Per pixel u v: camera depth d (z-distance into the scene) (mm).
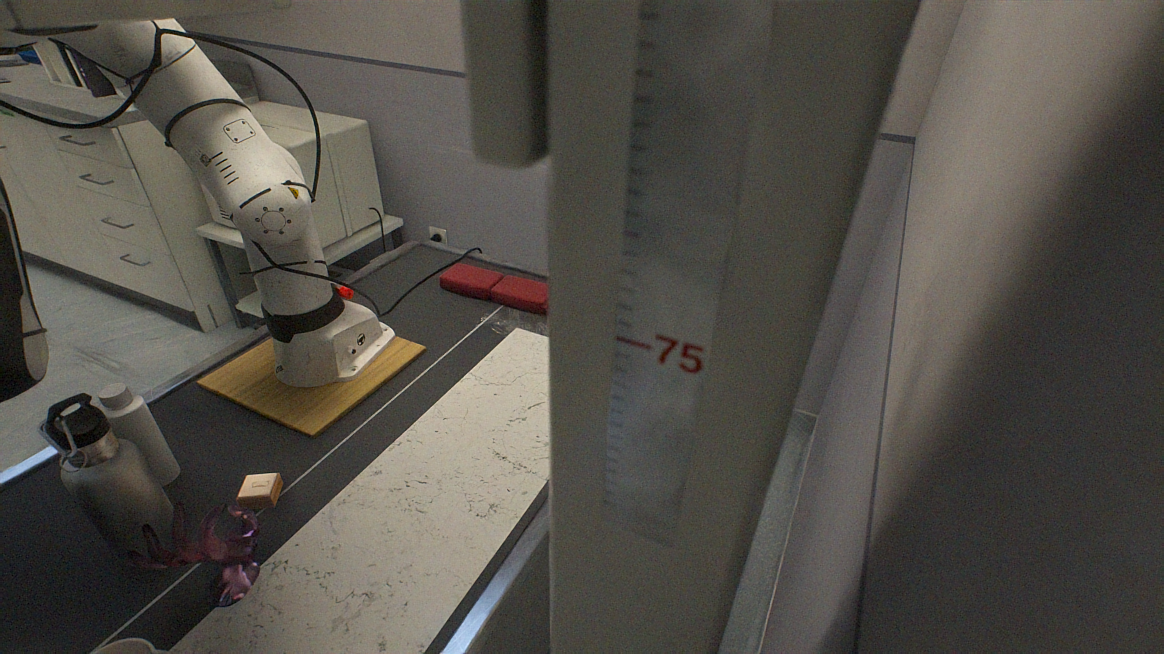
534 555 799
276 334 994
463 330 1220
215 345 2485
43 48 2249
